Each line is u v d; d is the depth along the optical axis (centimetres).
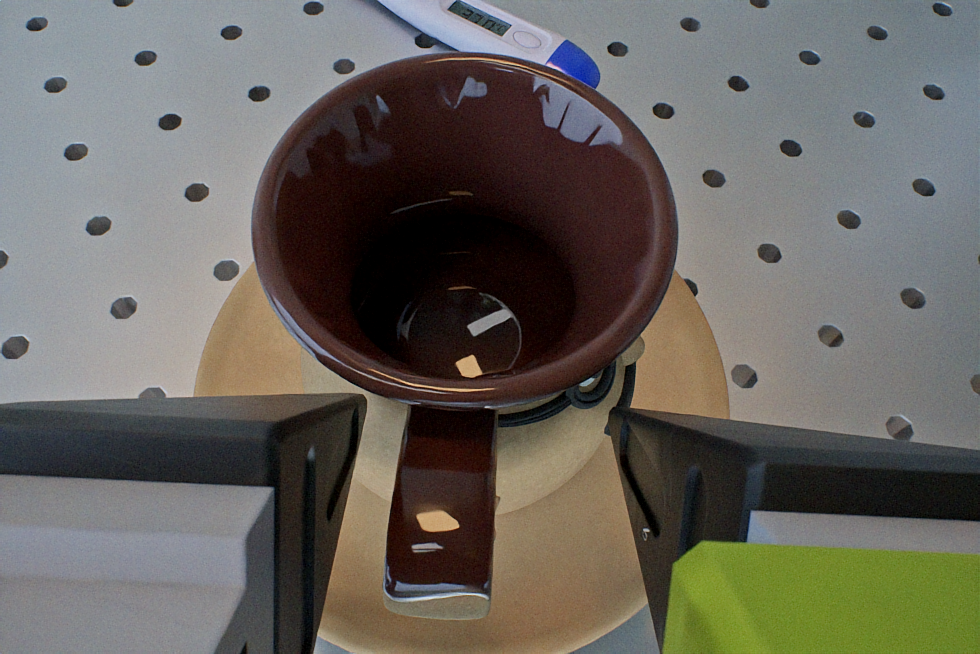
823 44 23.4
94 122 21.3
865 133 21.9
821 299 19.4
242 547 5.4
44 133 21.1
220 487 6.2
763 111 22.2
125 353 18.2
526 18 23.6
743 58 23.1
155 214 20.0
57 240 19.6
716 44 23.3
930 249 20.2
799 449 6.6
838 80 22.8
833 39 23.5
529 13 23.7
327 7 23.6
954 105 22.5
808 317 19.2
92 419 6.3
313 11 24.0
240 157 20.9
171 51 22.6
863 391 18.3
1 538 5.4
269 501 6.1
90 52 22.5
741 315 19.1
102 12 23.2
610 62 22.9
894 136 21.9
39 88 21.8
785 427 9.4
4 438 6.1
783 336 18.9
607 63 22.8
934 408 18.2
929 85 22.9
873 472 6.3
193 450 6.2
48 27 22.9
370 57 22.7
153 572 5.5
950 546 5.9
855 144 21.7
